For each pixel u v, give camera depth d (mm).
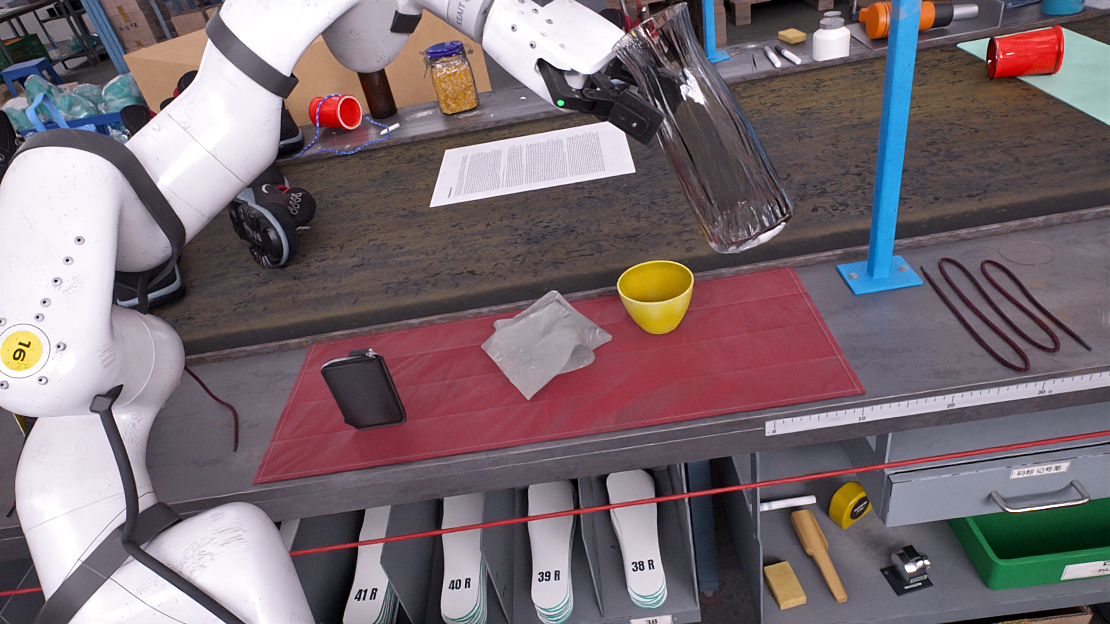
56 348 447
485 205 1369
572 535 1160
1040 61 1363
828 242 1056
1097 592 1038
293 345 1073
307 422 921
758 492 905
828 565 1114
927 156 1221
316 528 1079
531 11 574
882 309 908
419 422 883
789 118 1456
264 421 941
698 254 1092
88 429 534
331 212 1471
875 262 941
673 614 1034
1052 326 829
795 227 1107
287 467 858
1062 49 1339
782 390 818
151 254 549
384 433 877
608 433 813
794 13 4699
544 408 864
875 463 922
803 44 1828
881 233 914
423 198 1448
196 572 497
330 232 1391
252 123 549
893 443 926
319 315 1140
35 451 519
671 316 903
